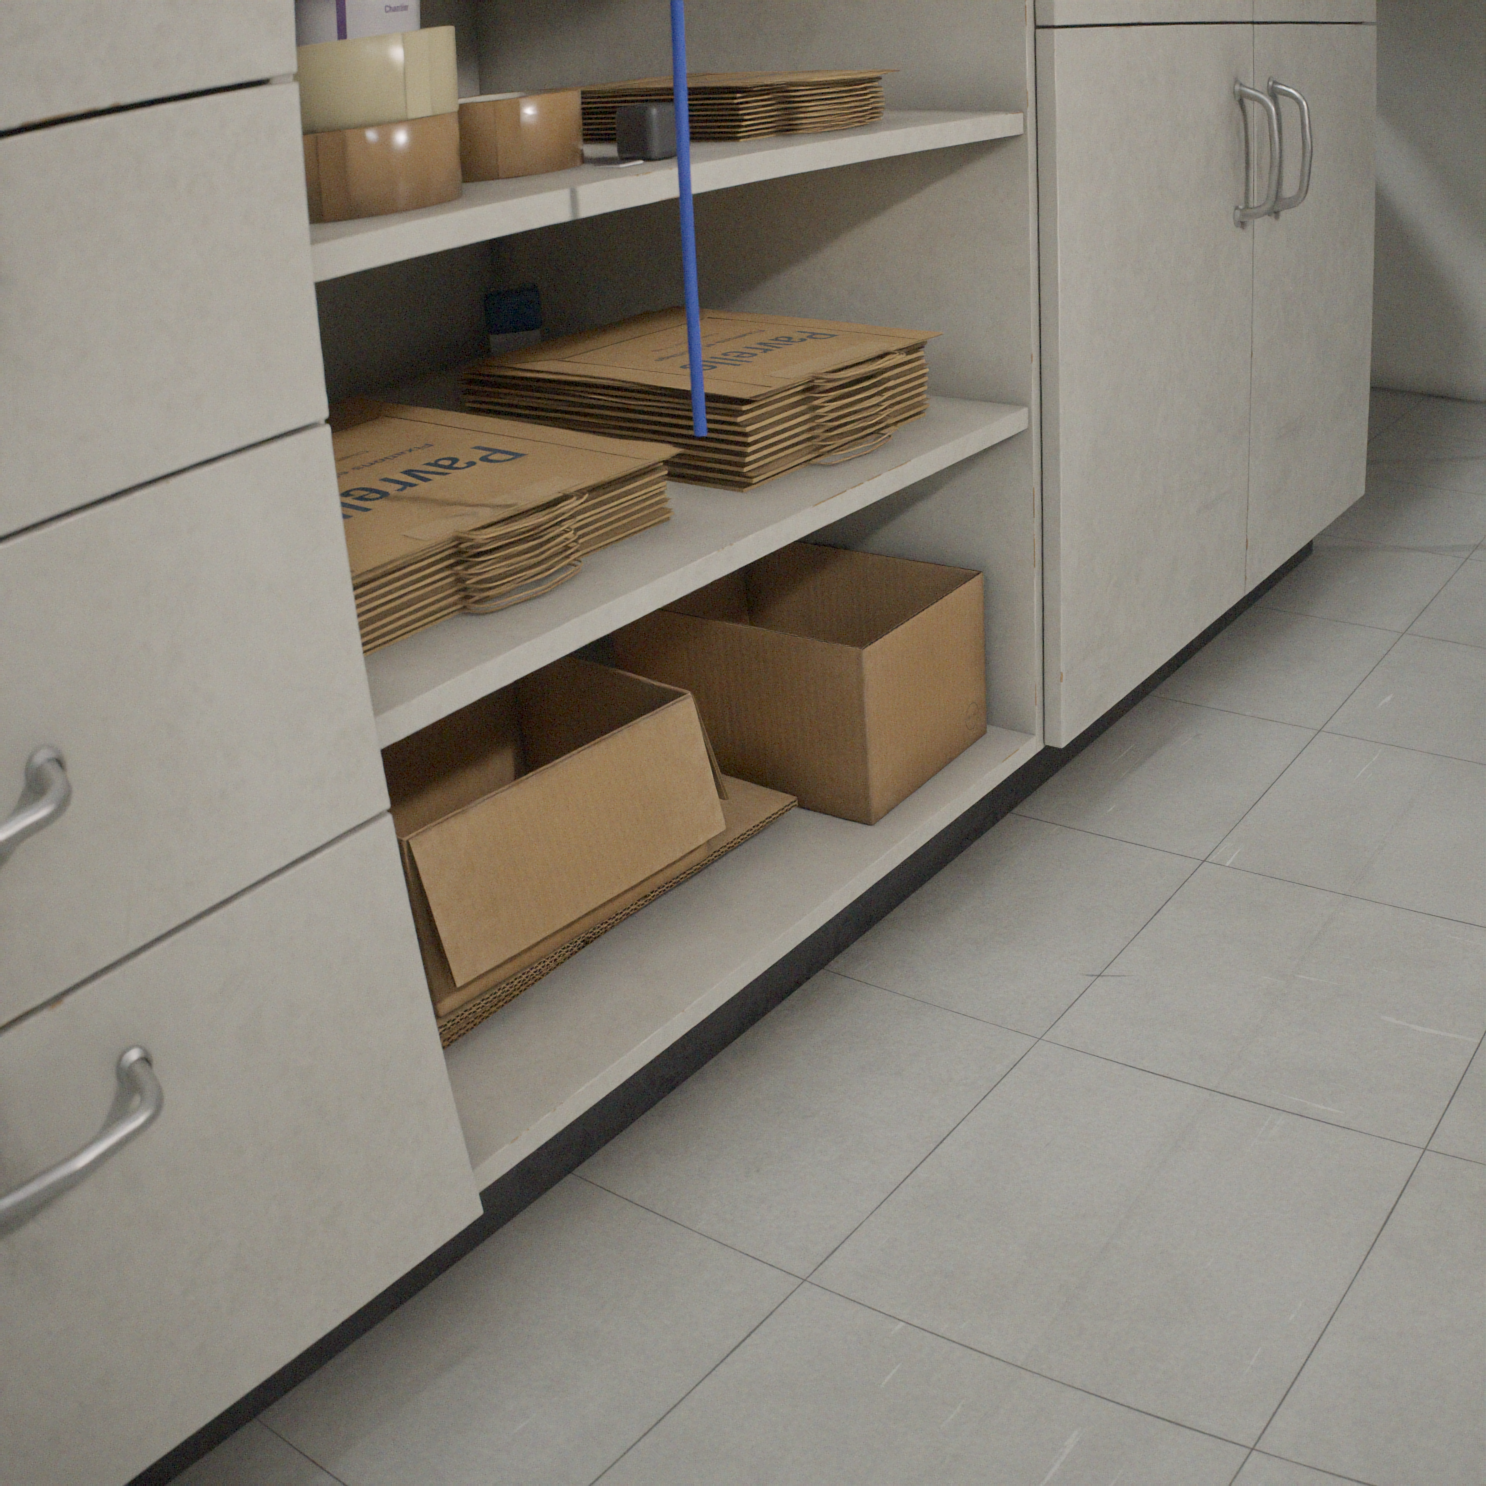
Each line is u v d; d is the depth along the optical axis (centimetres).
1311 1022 120.9
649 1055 103.5
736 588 150.3
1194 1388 87.0
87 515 60.4
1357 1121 109.4
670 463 116.2
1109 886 140.7
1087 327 134.8
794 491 113.1
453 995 100.6
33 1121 60.9
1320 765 160.7
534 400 120.3
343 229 75.3
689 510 109.8
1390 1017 120.8
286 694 71.6
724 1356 90.2
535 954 106.2
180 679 66.0
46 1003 61.7
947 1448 83.4
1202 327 155.6
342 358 145.1
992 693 144.9
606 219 149.5
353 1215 79.3
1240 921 134.7
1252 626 194.9
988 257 130.5
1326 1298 93.3
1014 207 127.7
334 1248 78.2
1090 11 125.9
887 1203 103.5
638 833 110.0
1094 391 137.9
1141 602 153.9
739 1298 94.9
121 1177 65.5
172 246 61.5
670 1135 110.1
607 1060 100.8
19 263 55.0
